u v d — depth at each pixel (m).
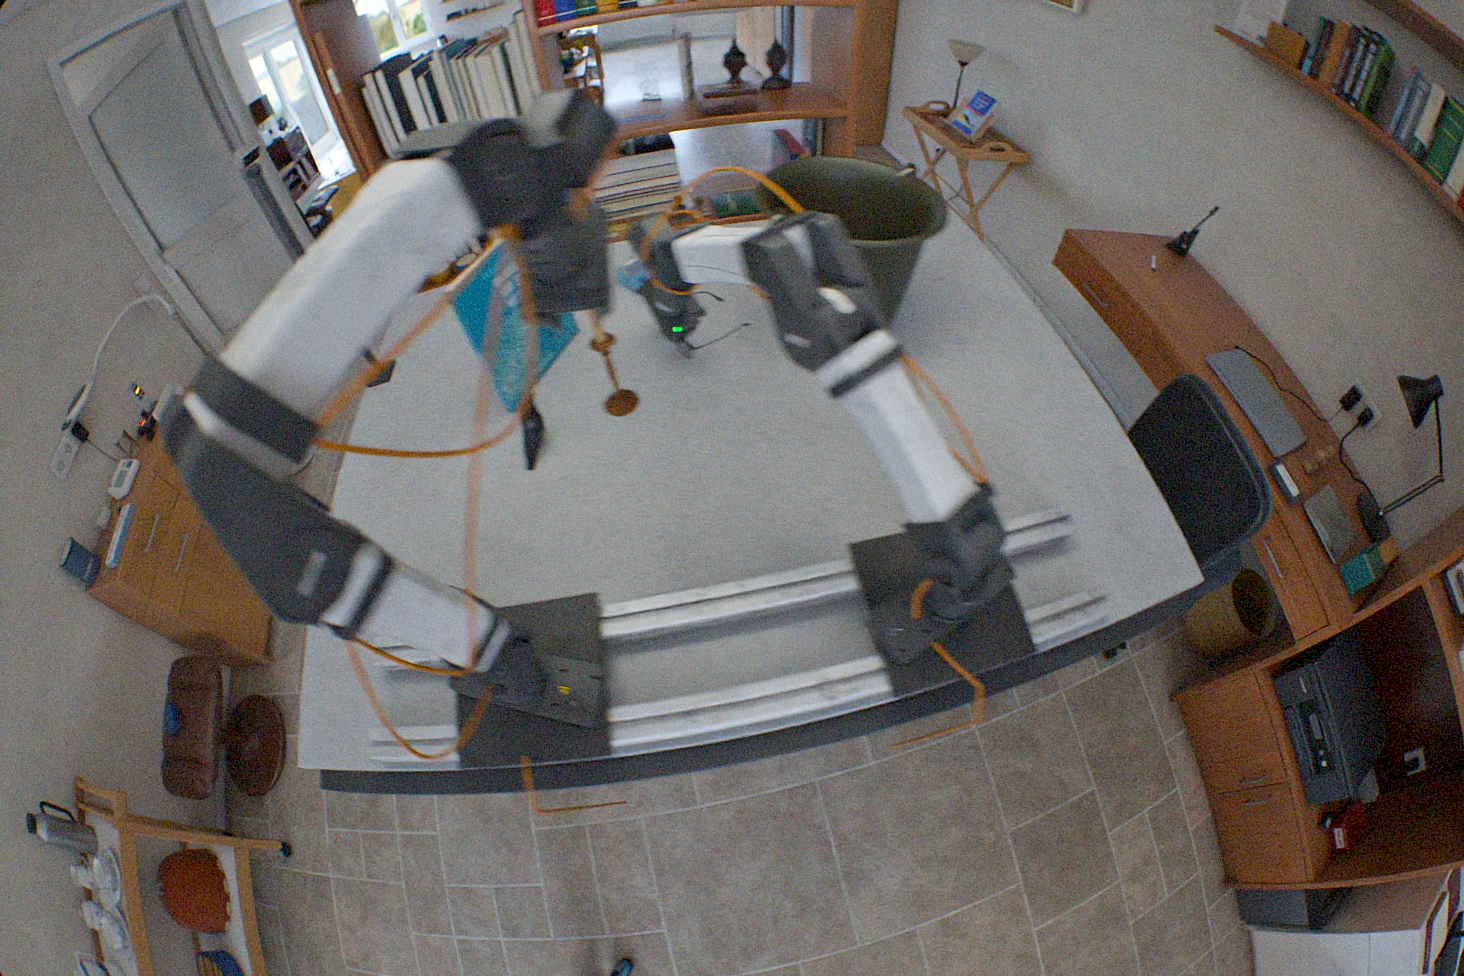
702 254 0.535
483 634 0.397
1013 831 1.136
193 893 0.607
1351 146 0.506
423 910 1.018
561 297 0.413
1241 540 0.740
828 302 0.435
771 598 0.596
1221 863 0.934
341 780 0.500
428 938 0.971
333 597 0.225
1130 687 1.313
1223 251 1.145
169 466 1.018
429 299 1.022
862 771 1.267
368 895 1.014
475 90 0.970
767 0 0.892
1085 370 2.039
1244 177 0.944
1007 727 1.297
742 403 0.806
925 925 1.022
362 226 0.192
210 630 1.103
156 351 1.127
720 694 0.539
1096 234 1.288
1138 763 1.181
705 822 1.208
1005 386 0.818
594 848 1.165
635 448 0.767
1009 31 1.675
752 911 1.075
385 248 0.207
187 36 0.801
